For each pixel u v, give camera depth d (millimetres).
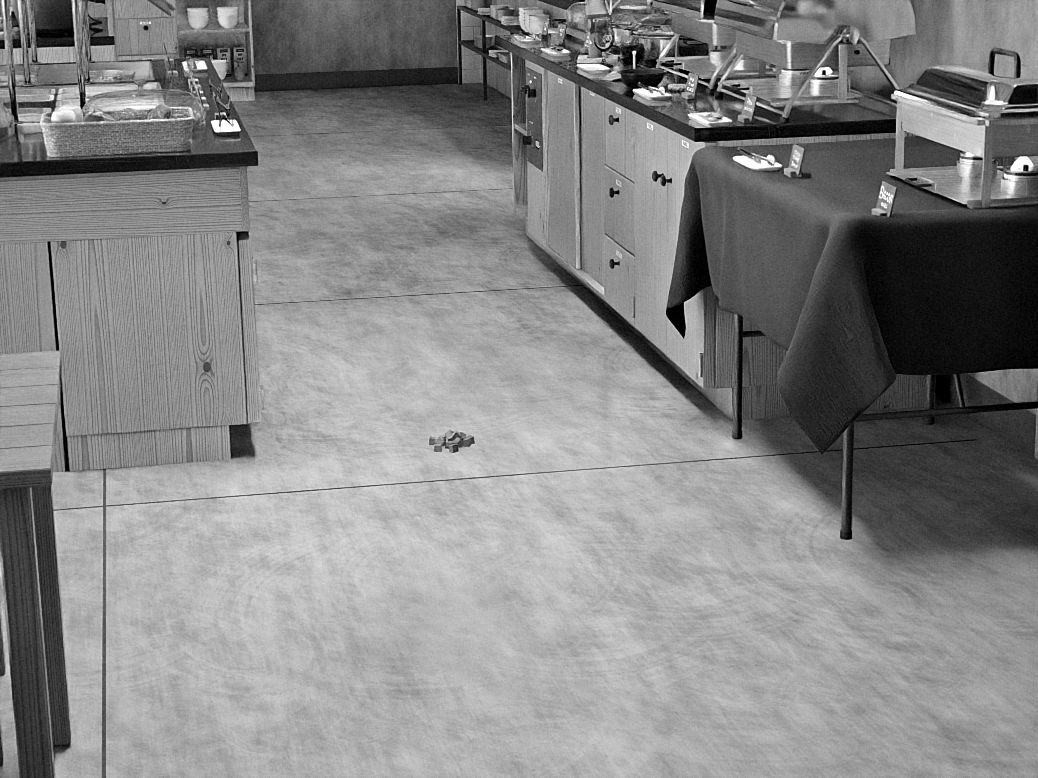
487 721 3875
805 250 4736
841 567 4660
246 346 5502
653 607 4437
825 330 4528
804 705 3920
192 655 4222
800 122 5685
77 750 3786
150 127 5319
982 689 3979
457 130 11993
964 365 4655
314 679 4087
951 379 5974
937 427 5753
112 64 7664
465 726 3855
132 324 5425
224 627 4370
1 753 3721
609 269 6861
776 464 5440
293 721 3892
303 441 5735
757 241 5095
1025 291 4625
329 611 4450
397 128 12127
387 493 5258
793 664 4116
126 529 5017
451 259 8235
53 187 5294
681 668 4106
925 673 4060
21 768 3130
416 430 5822
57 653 3749
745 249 5196
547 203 7839
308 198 9744
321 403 6126
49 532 3688
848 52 5763
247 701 3988
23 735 3117
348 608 4466
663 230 6130
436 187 9991
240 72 13635
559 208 7618
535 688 4022
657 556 4754
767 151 5558
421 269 8050
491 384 6306
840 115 5813
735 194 5241
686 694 3981
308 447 5677
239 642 4286
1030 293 4629
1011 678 4029
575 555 4771
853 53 5767
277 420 5952
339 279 7892
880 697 3951
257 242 8671
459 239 8653
